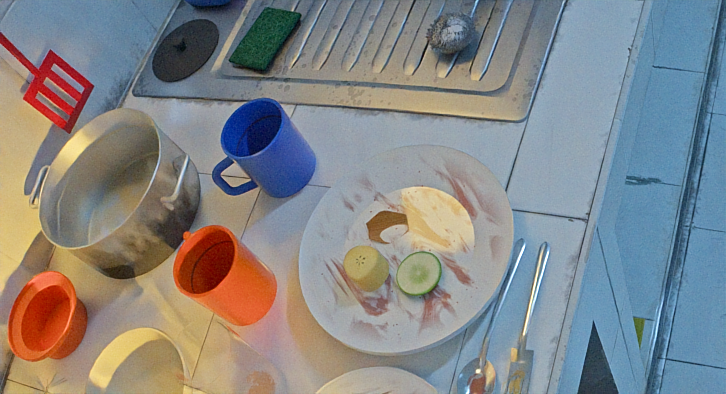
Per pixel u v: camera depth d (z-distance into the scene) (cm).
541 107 87.2
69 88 80.0
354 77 90.5
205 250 75.9
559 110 86.9
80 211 83.7
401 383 74.2
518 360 76.4
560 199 82.9
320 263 78.4
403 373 74.3
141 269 81.2
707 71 186.6
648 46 96.1
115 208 86.0
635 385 140.8
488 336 76.4
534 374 76.4
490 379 75.9
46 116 77.4
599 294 91.3
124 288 82.4
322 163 86.4
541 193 83.3
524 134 86.1
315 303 76.3
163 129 90.3
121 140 84.4
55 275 78.8
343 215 80.5
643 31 90.3
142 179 87.2
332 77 90.7
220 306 73.6
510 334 78.0
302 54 92.5
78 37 82.1
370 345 74.4
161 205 78.1
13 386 78.8
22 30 72.6
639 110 97.5
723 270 178.9
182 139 89.4
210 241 75.4
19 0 70.8
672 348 173.1
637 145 180.1
